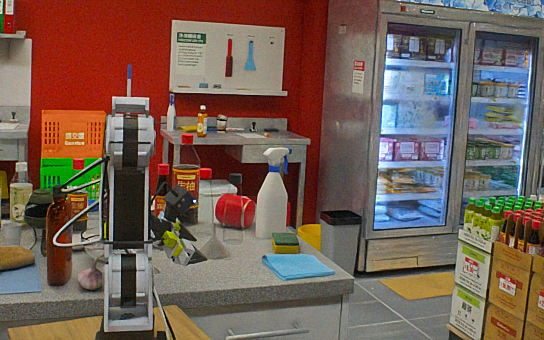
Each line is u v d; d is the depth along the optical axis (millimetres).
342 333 1505
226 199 1846
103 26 4167
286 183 4807
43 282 1313
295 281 1429
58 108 4123
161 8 4297
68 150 3794
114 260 988
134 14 4234
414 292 3788
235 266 1509
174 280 1388
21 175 3533
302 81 4698
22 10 3961
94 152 3854
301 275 1456
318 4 4490
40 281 1312
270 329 1431
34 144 4092
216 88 4422
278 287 1403
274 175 1759
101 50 4182
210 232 1788
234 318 1394
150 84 4334
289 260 1539
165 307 1261
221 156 4589
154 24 4293
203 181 4367
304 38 4672
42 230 1482
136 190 1023
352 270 3968
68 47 4099
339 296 1488
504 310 2664
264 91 4493
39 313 1213
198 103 4477
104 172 1061
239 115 4602
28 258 1384
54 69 4083
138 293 980
